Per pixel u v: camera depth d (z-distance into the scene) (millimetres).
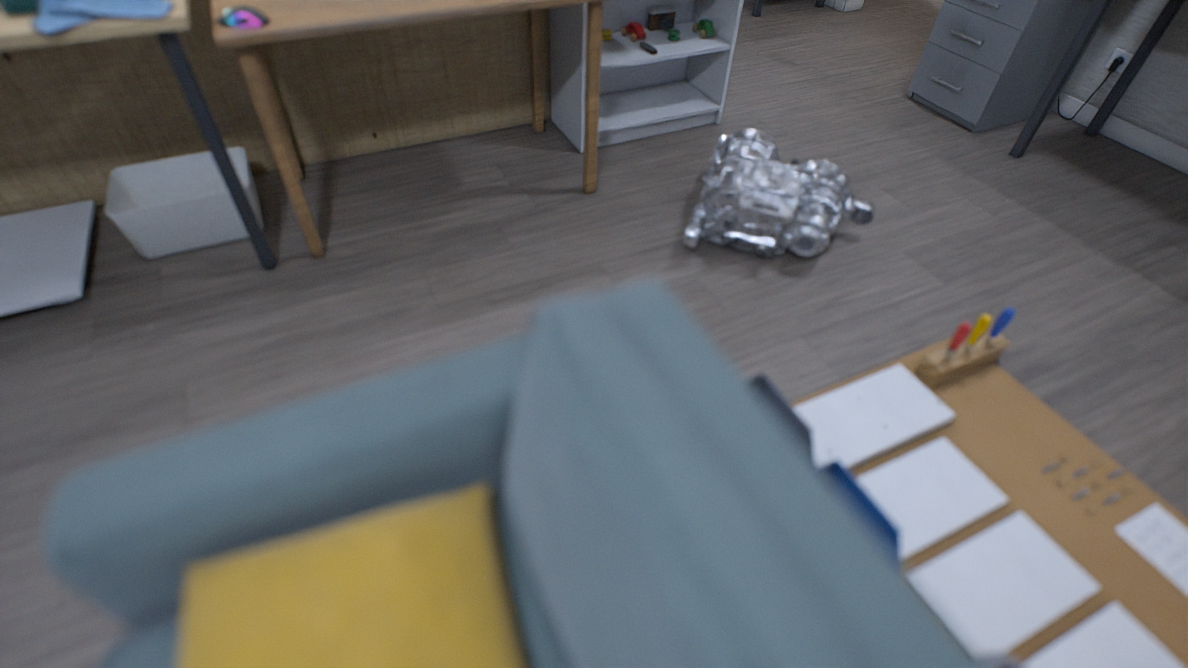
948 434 1637
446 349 1807
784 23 3854
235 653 706
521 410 788
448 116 2630
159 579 834
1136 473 1572
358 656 699
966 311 1992
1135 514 1485
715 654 498
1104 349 1887
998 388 1757
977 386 1760
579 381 681
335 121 2441
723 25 2621
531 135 2738
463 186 2429
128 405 1631
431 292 1982
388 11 1686
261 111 1713
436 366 968
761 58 3442
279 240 2151
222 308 1902
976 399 1726
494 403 931
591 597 675
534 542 810
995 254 2214
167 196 2198
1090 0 2601
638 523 578
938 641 525
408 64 2419
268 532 864
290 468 838
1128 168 2684
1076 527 1456
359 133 2513
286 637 716
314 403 910
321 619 729
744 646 491
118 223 1931
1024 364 1832
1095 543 1428
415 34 2358
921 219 2358
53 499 800
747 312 1958
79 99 2039
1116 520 1472
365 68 2360
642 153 2653
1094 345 1898
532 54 2508
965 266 2159
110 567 779
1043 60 2735
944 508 1463
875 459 1575
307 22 1610
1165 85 2652
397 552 789
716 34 2681
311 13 1658
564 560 719
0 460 1504
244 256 2083
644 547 569
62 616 1253
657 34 2676
